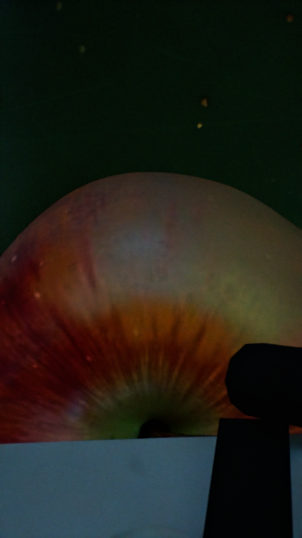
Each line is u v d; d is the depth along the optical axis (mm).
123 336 152
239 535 82
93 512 92
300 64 356
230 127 377
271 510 87
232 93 370
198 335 152
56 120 398
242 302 151
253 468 95
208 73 368
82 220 159
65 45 379
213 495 90
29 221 429
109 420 160
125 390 157
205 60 366
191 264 152
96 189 168
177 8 358
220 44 361
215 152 385
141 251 152
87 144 400
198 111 378
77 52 379
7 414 156
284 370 101
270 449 100
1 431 157
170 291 151
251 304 151
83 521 90
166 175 172
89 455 102
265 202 390
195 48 365
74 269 153
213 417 156
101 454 103
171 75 373
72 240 156
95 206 161
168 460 101
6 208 428
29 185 419
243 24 354
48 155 408
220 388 154
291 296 154
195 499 93
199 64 367
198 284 151
